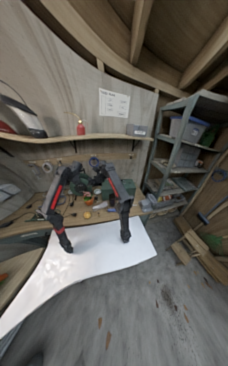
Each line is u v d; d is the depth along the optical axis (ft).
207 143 3.056
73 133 2.353
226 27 1.750
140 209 3.126
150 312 2.570
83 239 2.049
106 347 2.264
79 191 2.998
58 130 2.131
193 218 5.234
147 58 1.942
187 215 5.769
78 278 1.355
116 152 3.253
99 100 1.981
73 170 1.343
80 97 1.833
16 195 2.400
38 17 1.554
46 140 1.669
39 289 1.268
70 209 2.765
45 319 2.467
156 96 2.243
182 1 1.603
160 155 4.183
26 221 2.002
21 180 2.579
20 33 1.464
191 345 2.465
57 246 1.738
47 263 1.466
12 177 2.376
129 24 1.715
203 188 4.429
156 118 2.947
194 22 1.739
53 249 1.666
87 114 2.132
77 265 1.521
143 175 4.726
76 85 1.714
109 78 1.779
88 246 1.930
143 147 3.413
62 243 1.444
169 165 2.727
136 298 2.710
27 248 2.543
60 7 1.456
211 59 1.848
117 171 3.816
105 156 3.164
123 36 1.743
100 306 2.542
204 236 4.021
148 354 2.291
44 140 1.655
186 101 1.672
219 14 1.749
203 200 4.473
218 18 1.773
